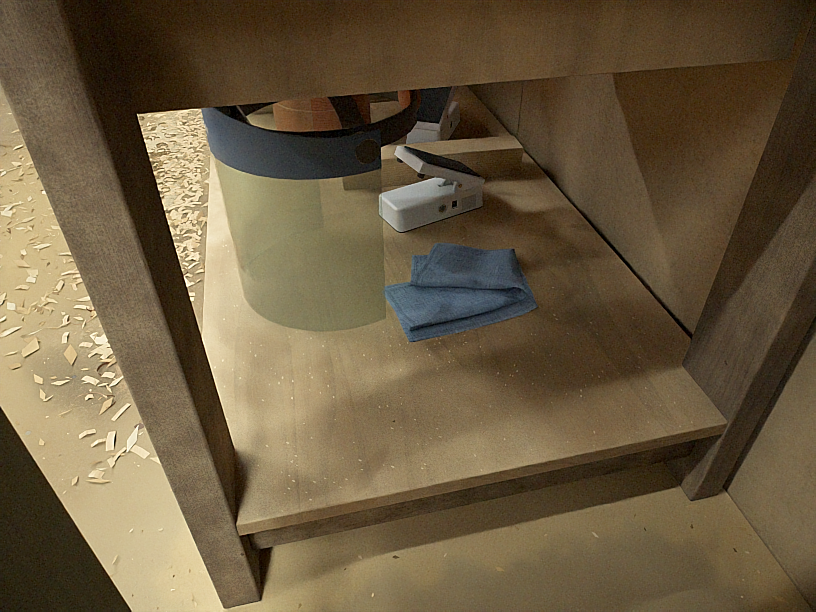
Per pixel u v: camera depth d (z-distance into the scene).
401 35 0.396
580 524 0.677
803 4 0.448
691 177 0.688
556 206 0.949
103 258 0.340
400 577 0.631
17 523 0.161
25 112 0.285
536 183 1.008
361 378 0.661
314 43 0.386
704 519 0.681
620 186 0.837
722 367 0.609
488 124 1.199
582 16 0.416
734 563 0.640
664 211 0.748
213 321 0.736
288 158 0.581
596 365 0.676
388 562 0.644
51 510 0.182
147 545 0.658
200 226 1.169
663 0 0.422
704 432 0.613
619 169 0.833
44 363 0.876
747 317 0.564
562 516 0.685
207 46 0.373
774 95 0.556
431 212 0.900
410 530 0.672
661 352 0.692
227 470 0.525
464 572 0.635
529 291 0.770
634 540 0.662
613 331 0.720
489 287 0.765
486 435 0.600
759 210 0.530
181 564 0.642
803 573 0.606
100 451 0.756
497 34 0.410
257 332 0.720
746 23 0.447
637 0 0.418
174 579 0.629
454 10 0.394
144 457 0.748
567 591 0.619
